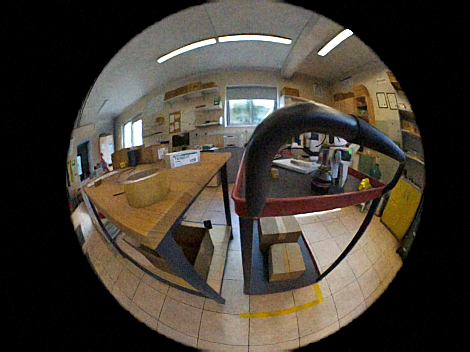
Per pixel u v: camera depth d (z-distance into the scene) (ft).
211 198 5.816
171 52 2.380
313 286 1.412
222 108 7.425
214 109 7.364
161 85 5.958
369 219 0.627
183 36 1.476
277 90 6.928
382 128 2.383
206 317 0.803
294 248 1.691
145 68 2.580
